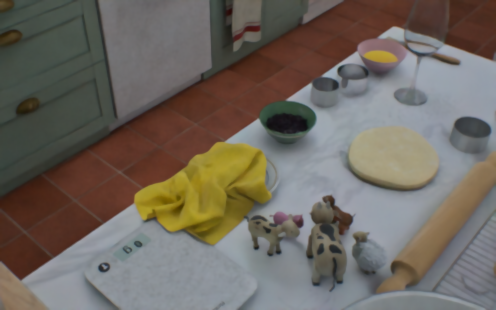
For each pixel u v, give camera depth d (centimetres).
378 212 97.7
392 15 352.7
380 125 116.4
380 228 94.9
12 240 213.9
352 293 85.0
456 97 124.0
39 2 199.4
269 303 83.7
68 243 212.6
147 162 247.6
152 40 247.3
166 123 269.1
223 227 95.0
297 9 322.8
